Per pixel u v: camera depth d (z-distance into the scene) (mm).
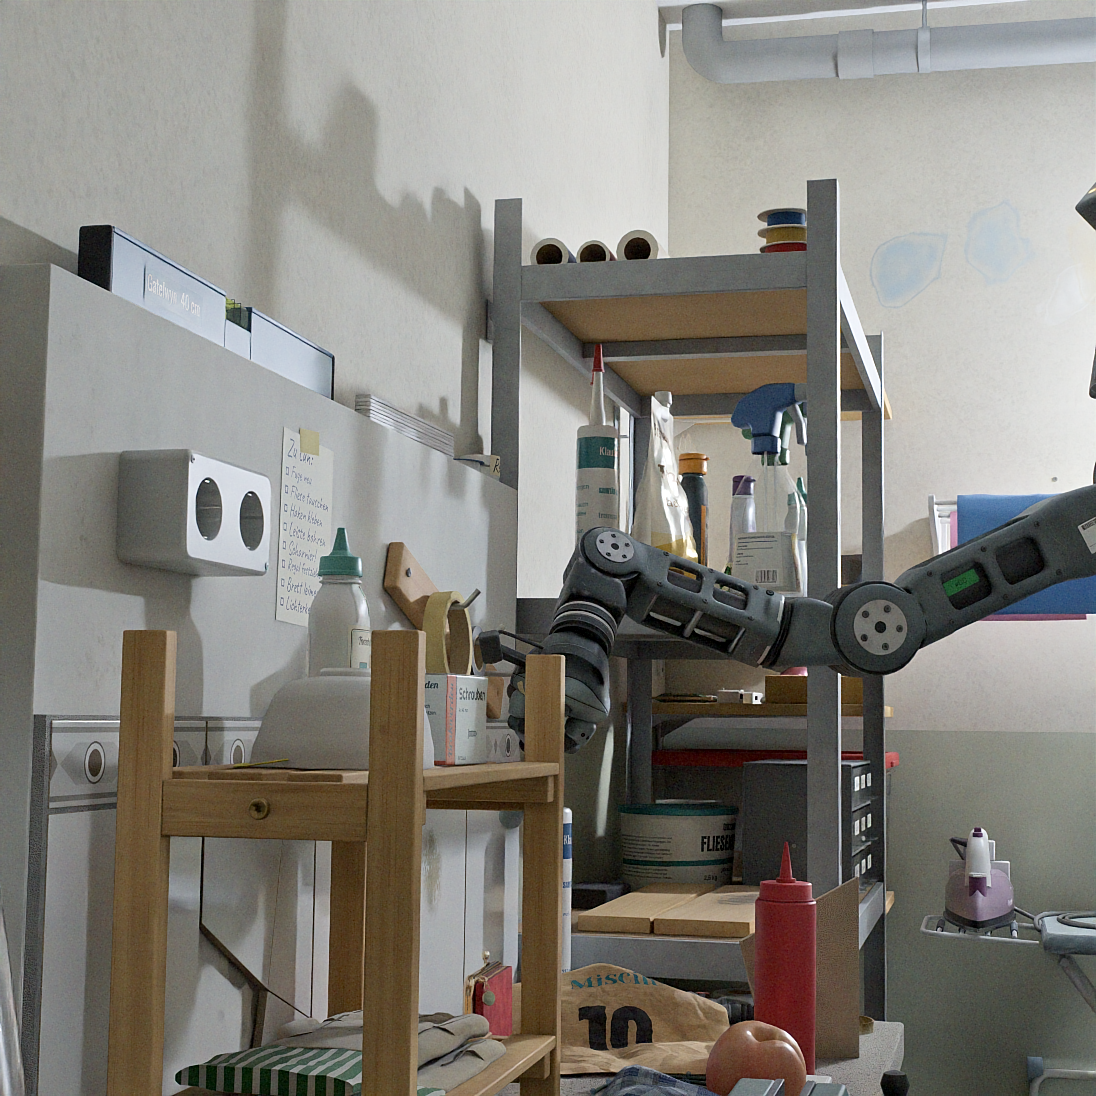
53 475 1019
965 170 3178
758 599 1684
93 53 1196
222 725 1216
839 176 3233
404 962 968
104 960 1053
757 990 1527
